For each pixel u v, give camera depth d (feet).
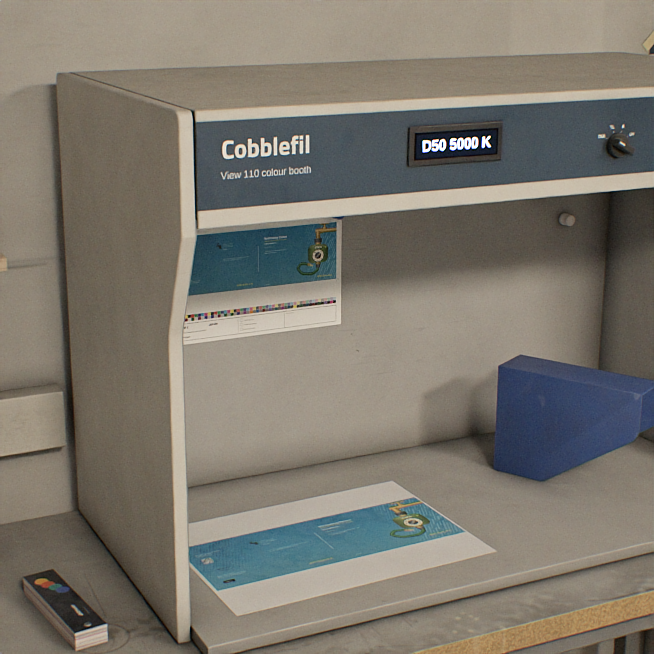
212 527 7.028
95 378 6.724
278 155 5.362
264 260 7.400
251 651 5.947
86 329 6.768
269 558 6.674
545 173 5.976
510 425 7.688
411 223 7.771
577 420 7.421
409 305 7.913
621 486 7.592
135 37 7.055
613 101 6.041
